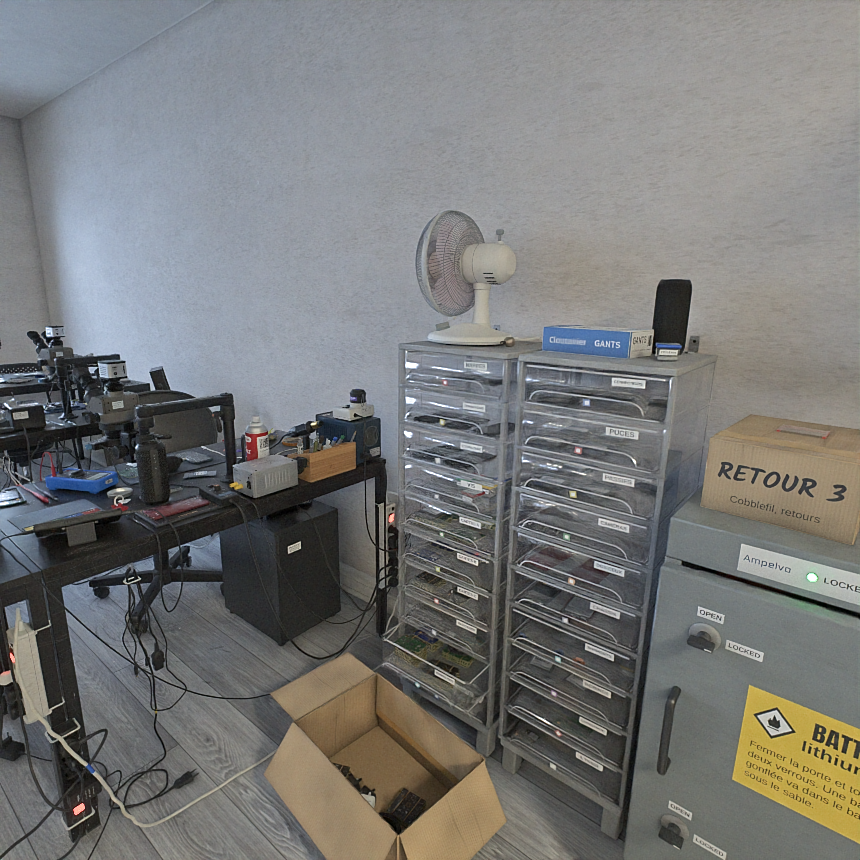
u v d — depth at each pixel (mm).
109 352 3837
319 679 1636
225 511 1521
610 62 1417
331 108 2073
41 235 4284
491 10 1598
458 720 1743
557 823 1407
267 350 2618
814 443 985
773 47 1199
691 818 1035
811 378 1262
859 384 1208
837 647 832
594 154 1484
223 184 2607
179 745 1631
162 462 1543
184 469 1859
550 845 1351
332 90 2053
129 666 1970
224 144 2545
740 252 1307
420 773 1544
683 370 1096
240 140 2463
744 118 1256
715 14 1256
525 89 1575
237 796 1470
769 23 1196
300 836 1364
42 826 1380
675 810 1052
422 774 1541
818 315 1233
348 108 2018
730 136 1279
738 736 951
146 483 1531
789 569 888
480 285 1512
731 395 1374
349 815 1244
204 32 2491
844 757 852
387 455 2215
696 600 956
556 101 1524
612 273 1510
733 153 1281
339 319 2254
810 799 894
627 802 1368
